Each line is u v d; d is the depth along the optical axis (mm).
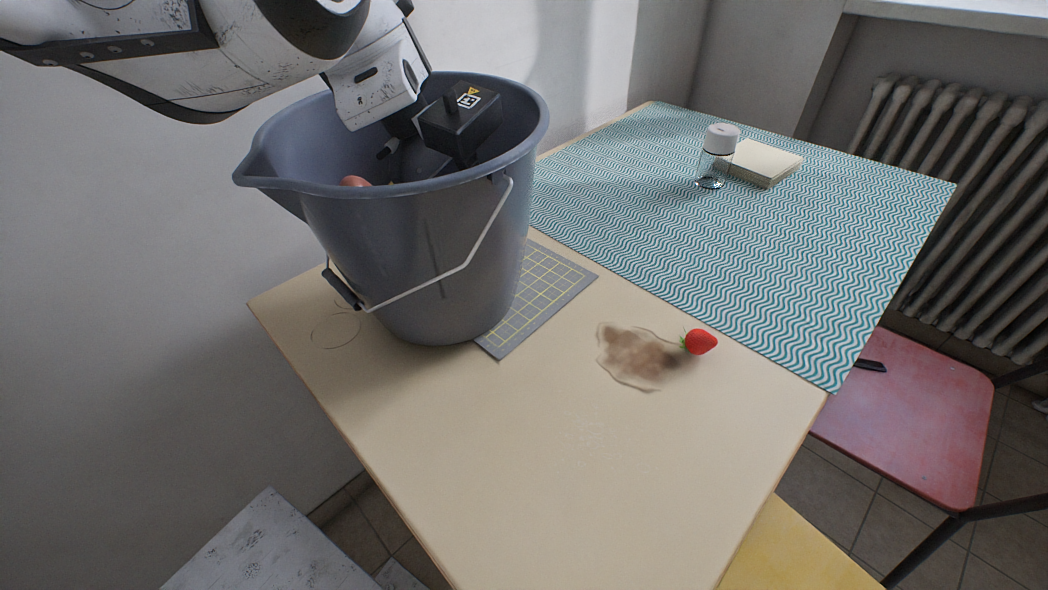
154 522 786
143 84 295
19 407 565
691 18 1233
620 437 487
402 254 424
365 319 632
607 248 732
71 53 255
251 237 669
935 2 965
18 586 672
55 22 246
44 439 602
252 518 545
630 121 1105
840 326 592
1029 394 1345
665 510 430
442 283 466
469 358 574
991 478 1166
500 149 593
